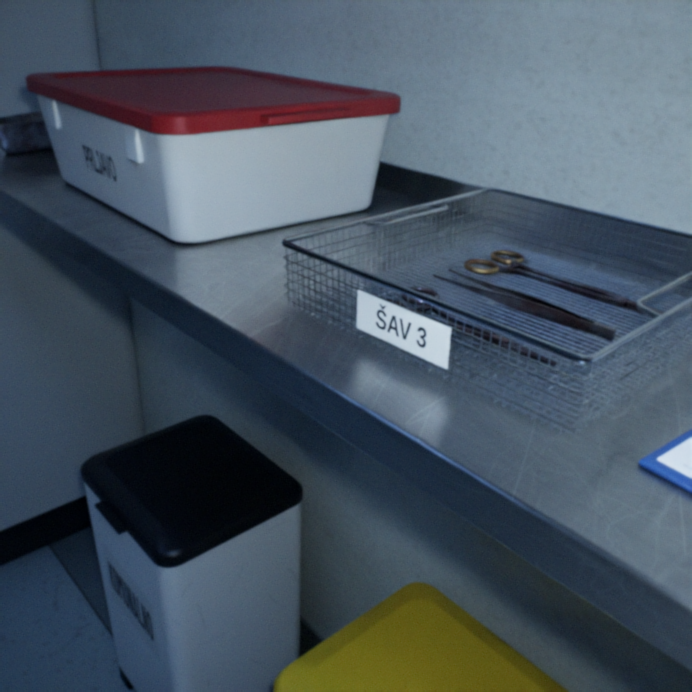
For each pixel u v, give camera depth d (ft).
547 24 2.061
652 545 0.961
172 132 1.825
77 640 4.560
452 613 2.742
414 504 3.176
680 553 0.948
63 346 4.818
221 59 3.355
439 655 2.559
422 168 2.583
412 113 2.546
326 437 3.575
